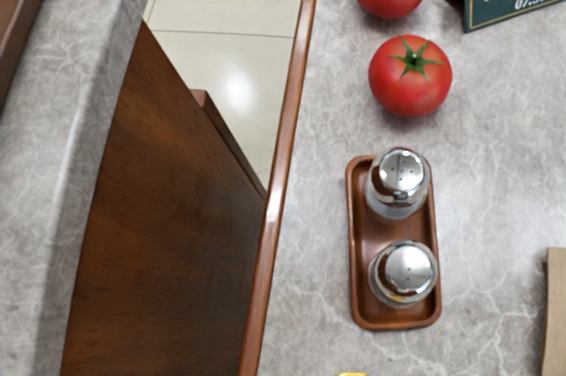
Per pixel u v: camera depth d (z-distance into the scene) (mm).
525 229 322
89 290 255
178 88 351
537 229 321
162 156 339
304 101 363
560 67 351
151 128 314
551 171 331
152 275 343
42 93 215
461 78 356
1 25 224
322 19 380
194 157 406
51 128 210
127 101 276
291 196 345
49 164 205
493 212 328
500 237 323
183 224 398
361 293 317
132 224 303
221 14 1272
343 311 321
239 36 1247
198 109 400
